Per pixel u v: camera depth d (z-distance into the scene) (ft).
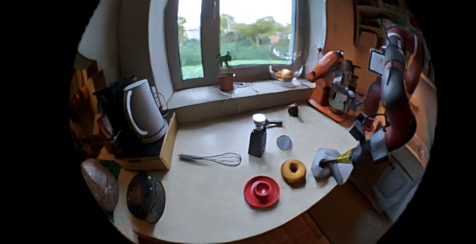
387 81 0.393
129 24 0.712
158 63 1.584
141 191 0.470
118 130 0.687
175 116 1.779
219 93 2.317
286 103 2.772
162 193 0.698
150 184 0.603
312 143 1.585
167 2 1.346
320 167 1.067
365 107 1.744
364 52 3.123
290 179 1.008
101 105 0.425
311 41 2.960
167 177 0.947
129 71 1.121
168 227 0.388
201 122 2.035
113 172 0.513
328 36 2.392
